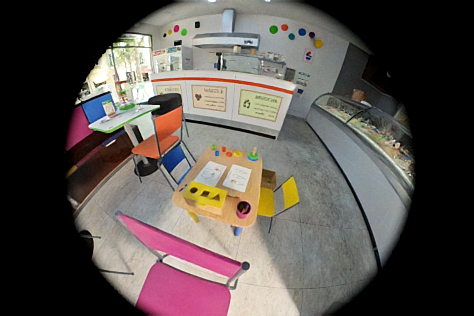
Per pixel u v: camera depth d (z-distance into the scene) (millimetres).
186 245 177
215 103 1924
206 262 213
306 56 2369
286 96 1582
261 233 885
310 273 636
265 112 1846
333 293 478
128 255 549
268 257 741
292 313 418
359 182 1210
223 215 520
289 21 1784
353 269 594
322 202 1184
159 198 983
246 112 1925
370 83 2019
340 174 1653
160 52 2418
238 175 729
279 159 1719
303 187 1337
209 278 591
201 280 323
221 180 681
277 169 1535
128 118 677
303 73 2736
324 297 471
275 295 530
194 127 2202
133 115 727
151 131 1935
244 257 730
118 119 663
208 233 834
